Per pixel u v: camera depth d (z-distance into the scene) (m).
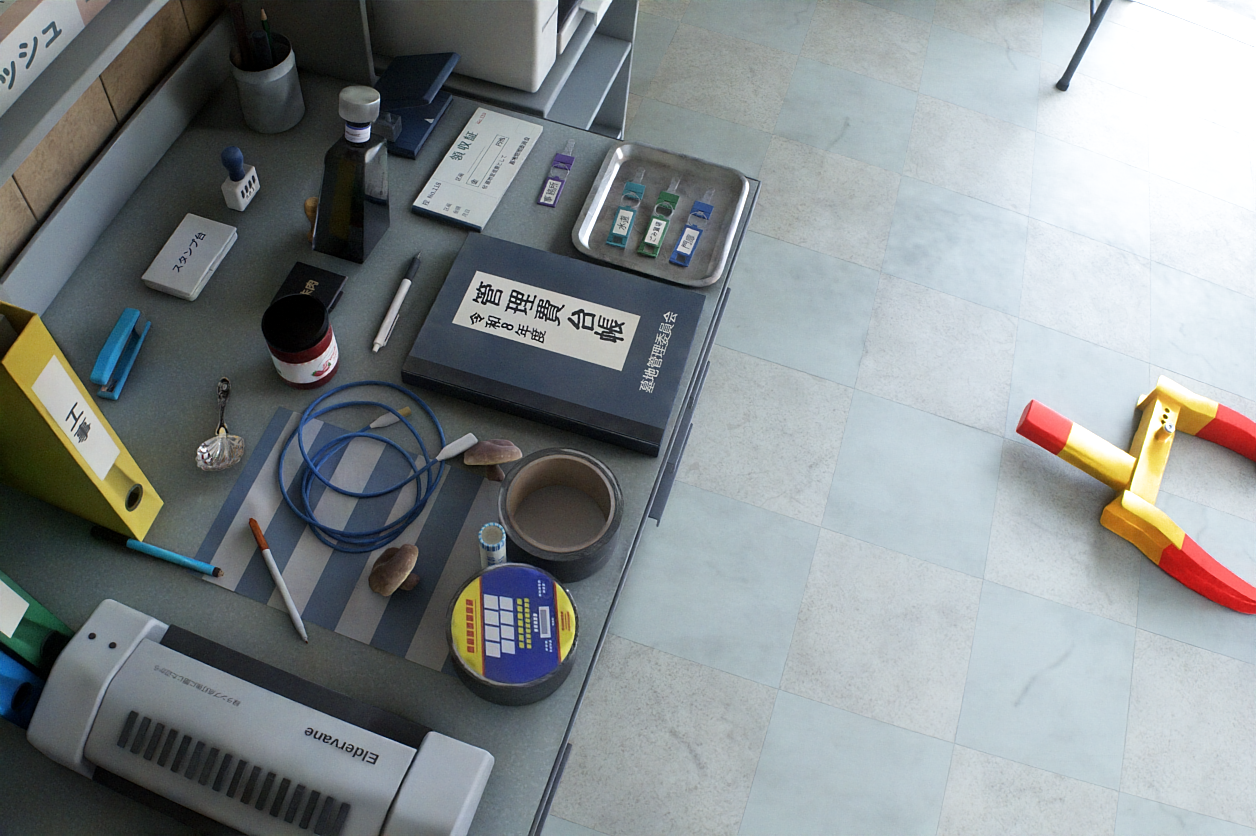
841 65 2.374
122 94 1.057
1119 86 2.450
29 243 0.966
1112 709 1.594
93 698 0.744
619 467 0.976
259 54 1.082
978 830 1.480
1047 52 2.490
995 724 1.571
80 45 0.723
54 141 0.972
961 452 1.834
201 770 0.730
